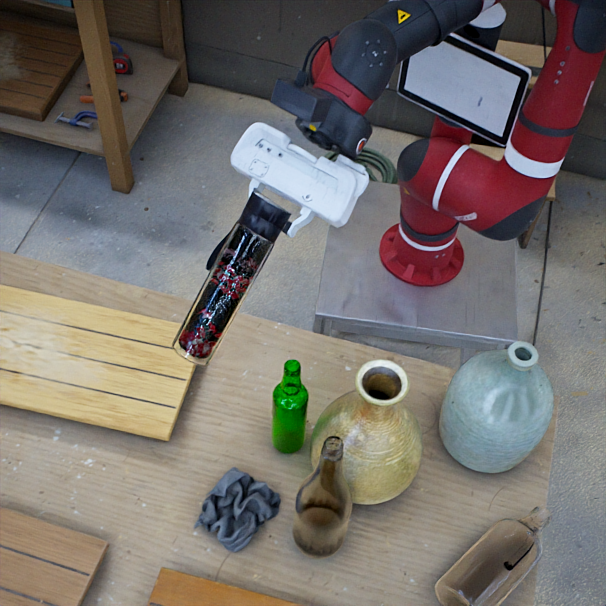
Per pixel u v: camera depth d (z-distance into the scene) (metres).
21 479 1.303
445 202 1.533
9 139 2.767
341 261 1.859
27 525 1.223
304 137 2.888
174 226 2.615
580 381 2.414
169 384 1.375
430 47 1.448
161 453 1.347
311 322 2.453
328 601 1.236
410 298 1.816
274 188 1.132
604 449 2.295
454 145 1.519
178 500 1.305
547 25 2.464
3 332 1.404
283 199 2.717
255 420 1.395
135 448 1.348
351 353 1.486
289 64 2.818
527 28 2.488
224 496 1.284
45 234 2.555
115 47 2.799
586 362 2.453
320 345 1.490
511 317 1.810
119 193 2.673
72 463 1.325
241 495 1.282
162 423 1.334
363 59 1.080
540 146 1.369
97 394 1.353
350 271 1.845
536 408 1.246
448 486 1.356
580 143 2.776
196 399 1.408
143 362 1.394
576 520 2.170
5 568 1.185
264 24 2.714
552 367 2.434
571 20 1.217
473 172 1.492
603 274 2.650
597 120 2.686
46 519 1.271
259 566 1.257
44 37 2.756
